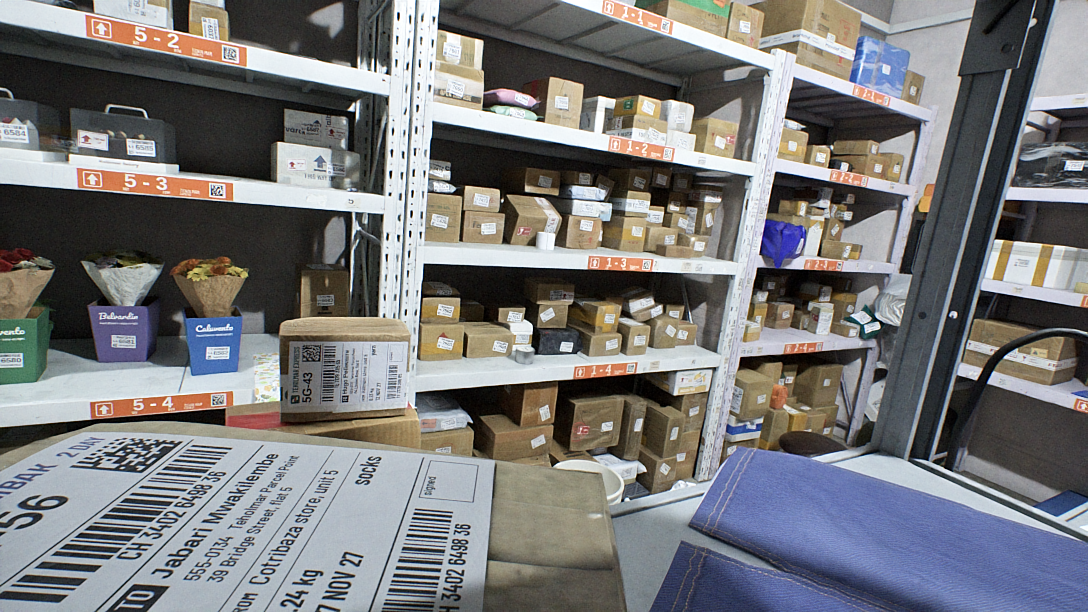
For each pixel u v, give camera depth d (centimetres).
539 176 217.7
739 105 253.4
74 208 176.6
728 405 266.9
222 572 11.3
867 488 41.9
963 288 49.8
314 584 11.3
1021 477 295.0
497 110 186.1
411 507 14.3
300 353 58.5
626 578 29.2
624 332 237.7
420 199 169.4
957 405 321.4
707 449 266.8
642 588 28.6
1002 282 258.8
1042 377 251.6
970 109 44.5
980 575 32.4
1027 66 45.6
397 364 63.2
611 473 197.6
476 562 12.5
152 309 170.3
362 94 193.4
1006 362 262.9
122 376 156.5
